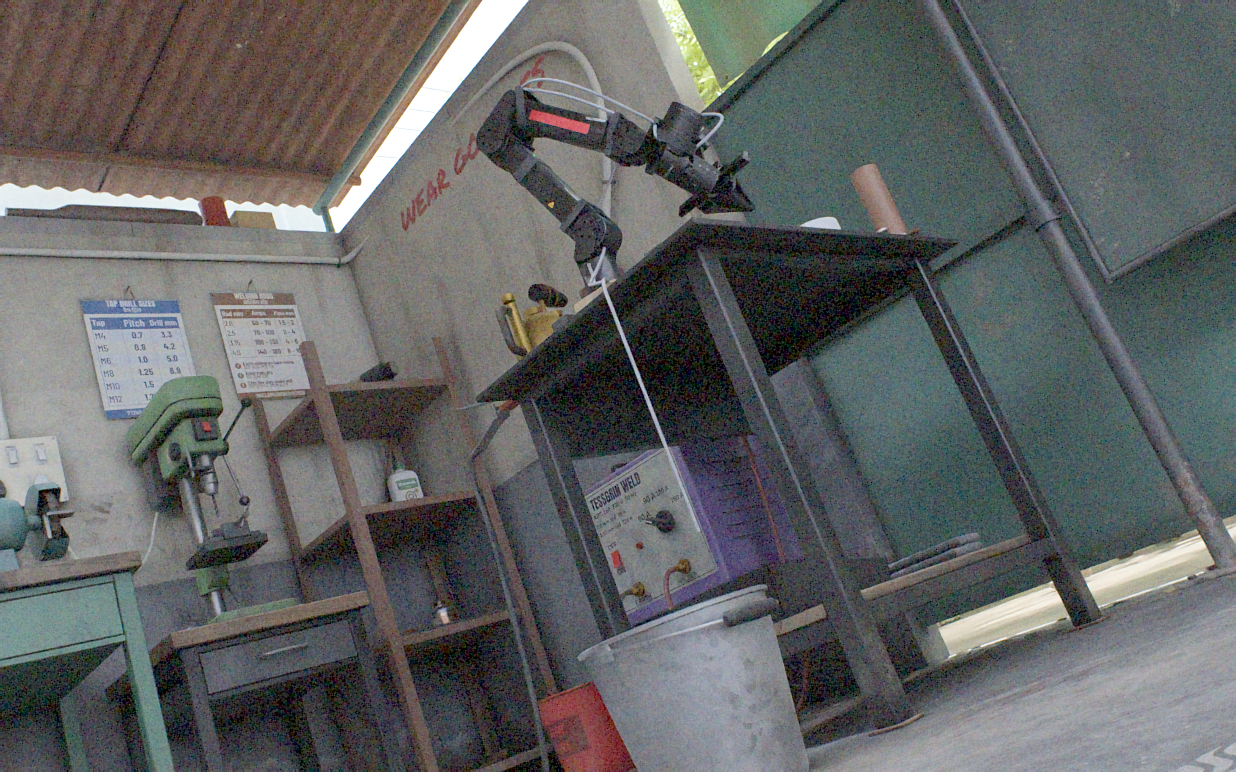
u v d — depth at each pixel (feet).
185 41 10.731
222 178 12.926
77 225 11.274
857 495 8.172
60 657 7.434
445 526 12.087
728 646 4.045
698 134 5.576
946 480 7.771
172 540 10.376
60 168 11.694
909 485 7.992
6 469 9.572
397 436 12.457
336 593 11.195
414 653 10.533
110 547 9.983
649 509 7.918
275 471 11.169
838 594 4.650
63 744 8.855
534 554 10.959
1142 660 3.665
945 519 7.792
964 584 5.284
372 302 12.979
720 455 7.939
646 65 9.491
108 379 10.684
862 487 8.263
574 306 5.586
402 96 12.336
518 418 11.042
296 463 11.601
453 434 11.889
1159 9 6.138
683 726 3.976
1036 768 2.499
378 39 11.787
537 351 5.787
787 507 4.827
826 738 5.240
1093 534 7.025
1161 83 6.149
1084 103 6.468
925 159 7.770
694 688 3.985
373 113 12.882
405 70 12.113
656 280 5.366
